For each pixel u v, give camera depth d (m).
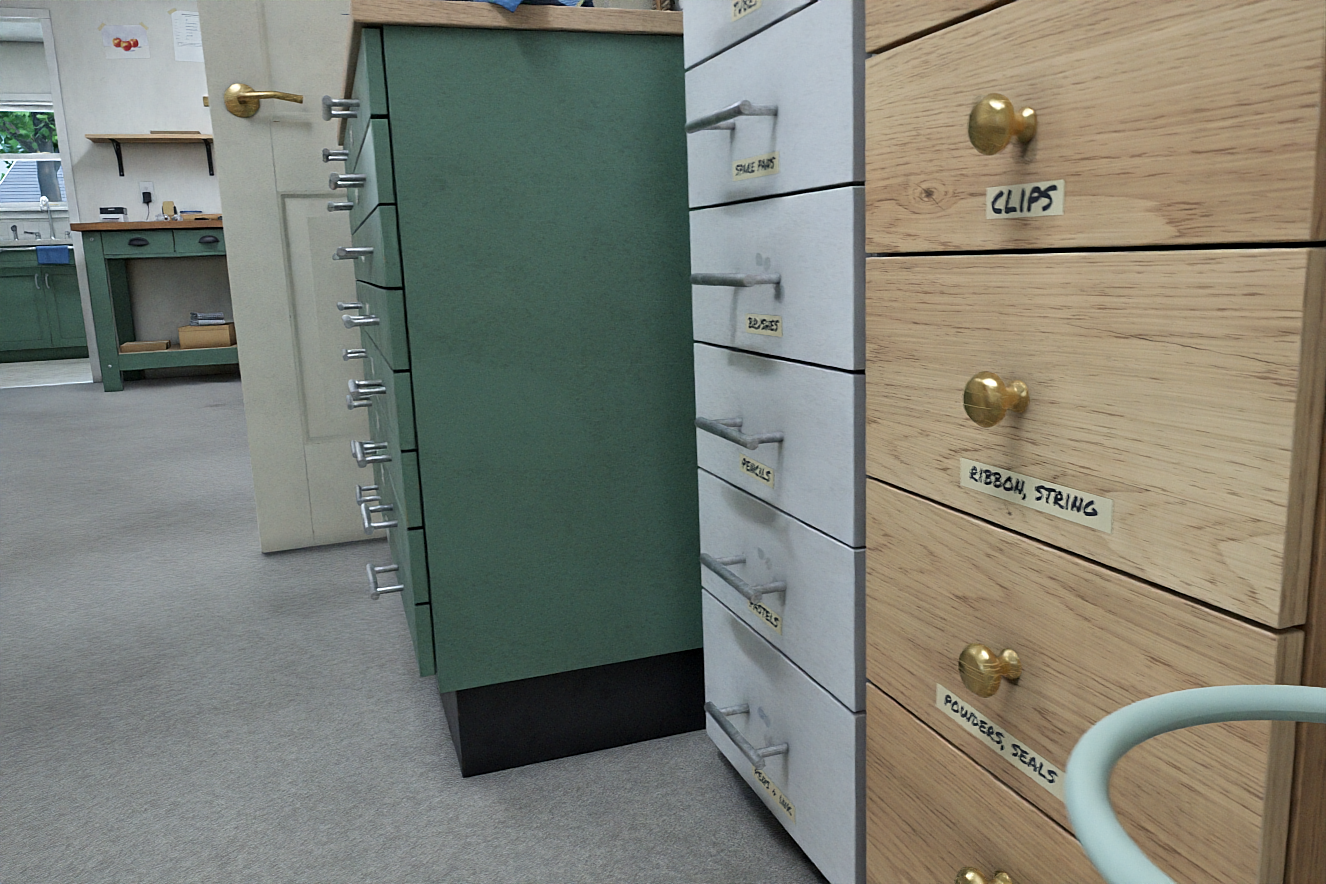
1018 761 0.627
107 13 5.549
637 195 1.132
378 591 1.305
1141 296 0.497
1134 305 0.502
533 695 1.201
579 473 1.162
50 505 2.705
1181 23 0.459
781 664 0.968
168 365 5.388
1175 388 0.482
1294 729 0.456
